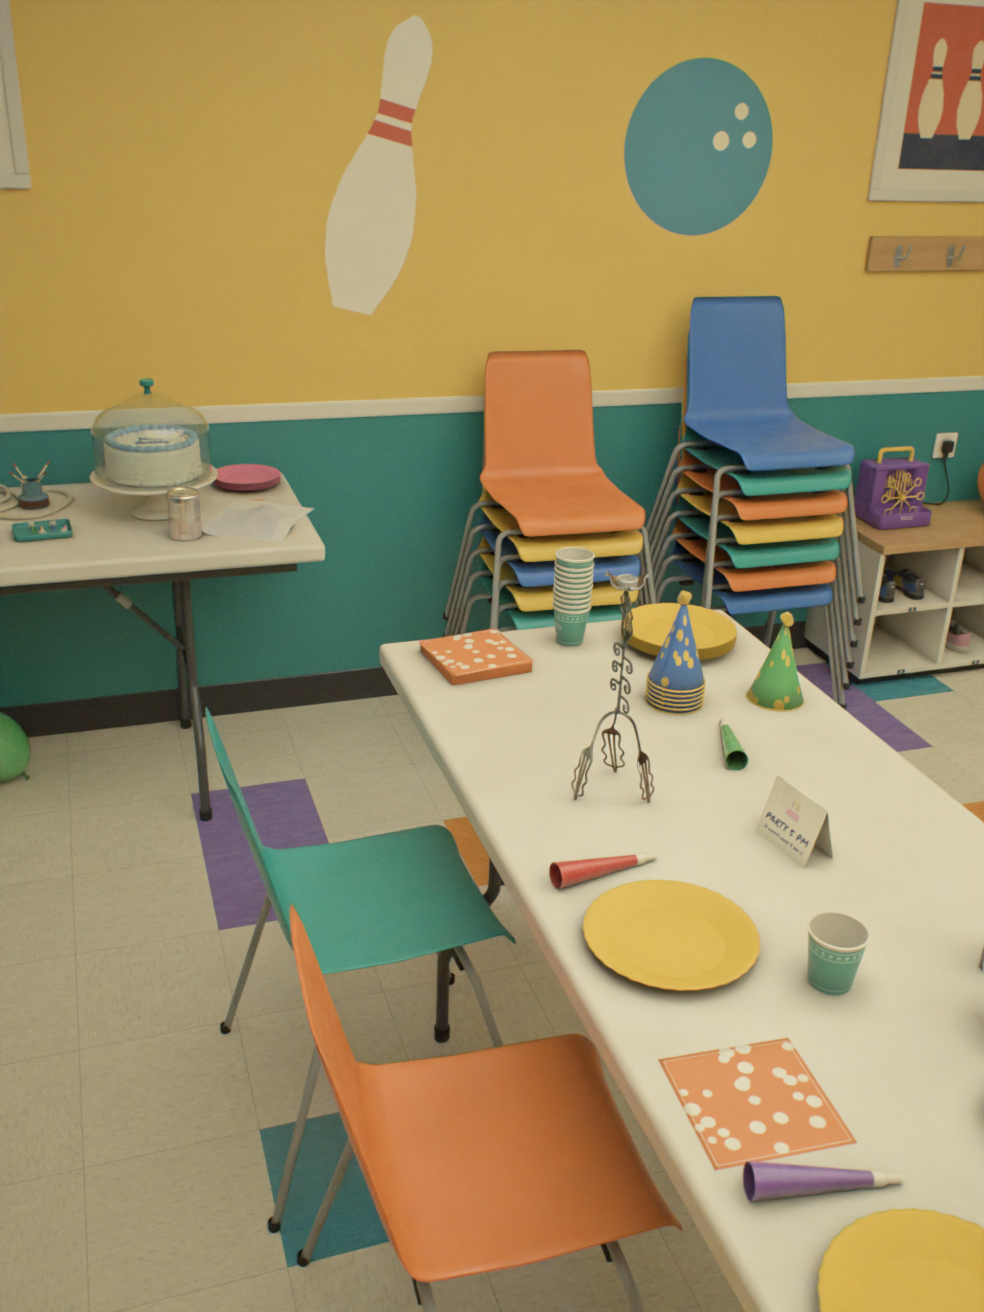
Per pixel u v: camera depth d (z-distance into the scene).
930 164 3.726
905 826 1.909
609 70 3.310
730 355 3.634
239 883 2.950
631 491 3.861
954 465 4.231
